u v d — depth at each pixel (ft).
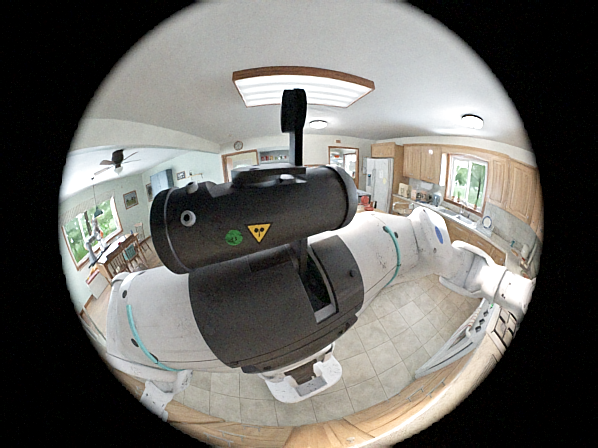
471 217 3.994
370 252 0.355
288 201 0.203
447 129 3.671
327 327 0.257
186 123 4.032
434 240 0.414
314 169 0.256
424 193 7.232
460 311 2.350
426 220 0.464
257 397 1.487
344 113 5.879
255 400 1.373
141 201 9.107
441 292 3.795
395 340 2.814
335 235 0.357
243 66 1.839
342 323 0.294
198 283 0.205
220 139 8.841
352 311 0.291
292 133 0.200
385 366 2.068
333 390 1.745
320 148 12.010
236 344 0.169
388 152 8.971
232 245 0.179
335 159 22.027
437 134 5.070
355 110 5.270
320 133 11.068
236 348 0.167
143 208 9.494
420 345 2.197
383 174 9.486
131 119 1.237
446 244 0.451
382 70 1.808
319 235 0.378
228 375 1.999
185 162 10.019
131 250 4.524
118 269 2.911
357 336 3.393
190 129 4.901
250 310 0.204
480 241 2.679
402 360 2.017
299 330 0.223
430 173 6.293
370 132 9.249
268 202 0.191
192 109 3.119
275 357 0.214
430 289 4.238
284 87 2.998
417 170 7.386
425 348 1.985
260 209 0.185
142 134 2.142
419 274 0.474
